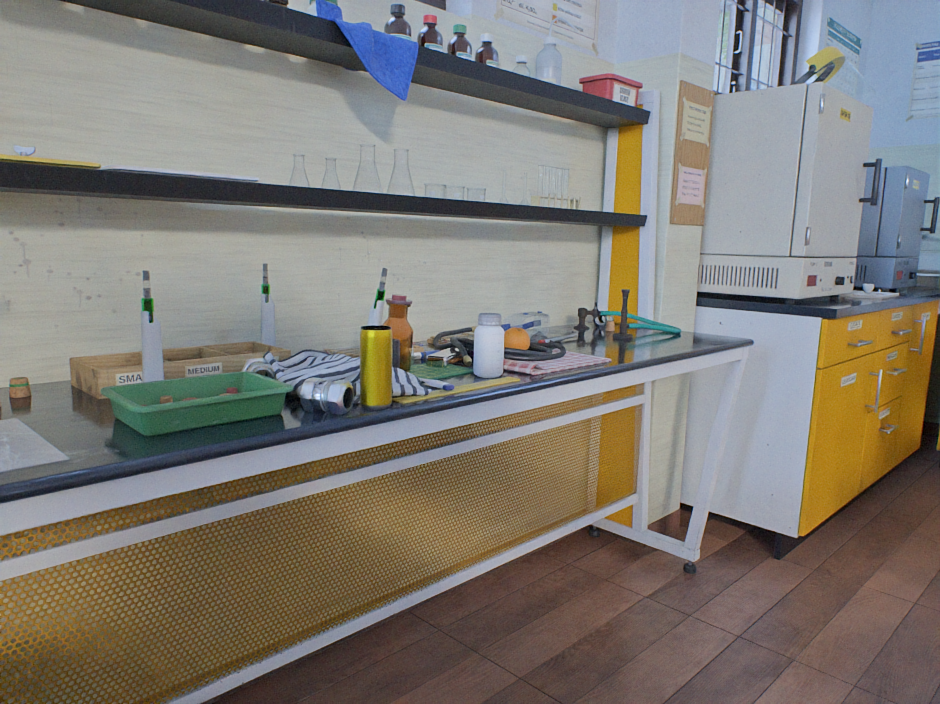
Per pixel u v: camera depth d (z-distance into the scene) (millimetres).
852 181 2555
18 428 975
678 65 2256
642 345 1942
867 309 2479
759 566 2406
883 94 4165
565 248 2360
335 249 1709
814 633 1997
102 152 1313
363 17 1676
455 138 1939
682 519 2799
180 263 1444
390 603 1673
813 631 2007
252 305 1572
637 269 2373
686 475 2680
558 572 2322
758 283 2431
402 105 1794
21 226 1236
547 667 1803
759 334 2428
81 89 1274
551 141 2233
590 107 2052
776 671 1813
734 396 2182
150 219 1390
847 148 2470
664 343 1993
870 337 2639
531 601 2131
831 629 2020
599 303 2486
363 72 1697
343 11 1636
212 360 1290
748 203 2428
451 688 1708
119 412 1020
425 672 1769
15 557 1087
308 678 1732
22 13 1196
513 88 1811
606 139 2442
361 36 1427
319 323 1705
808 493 2368
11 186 1051
